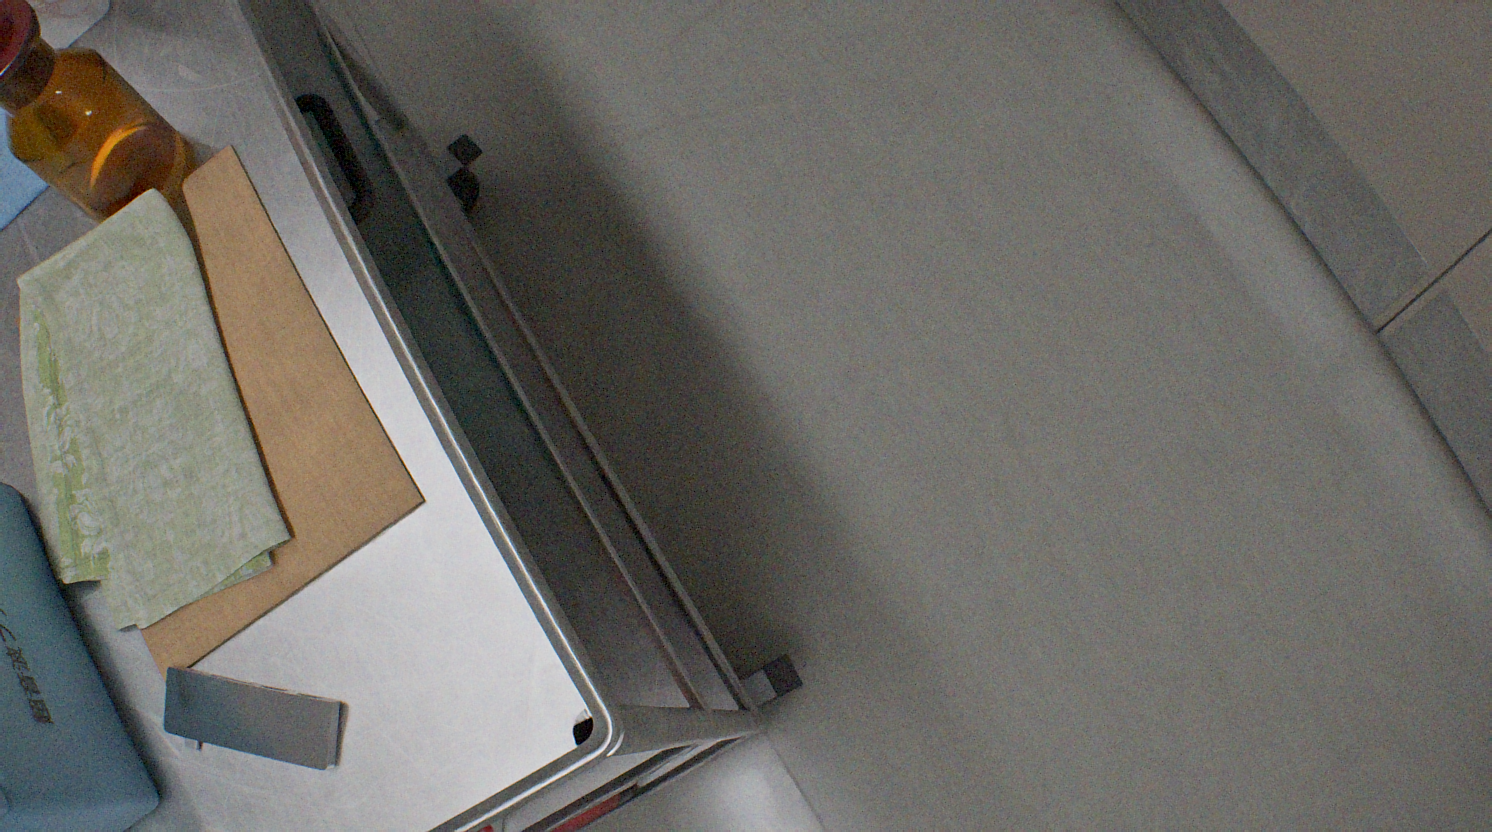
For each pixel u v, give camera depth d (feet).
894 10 5.117
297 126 2.011
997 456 4.560
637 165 5.072
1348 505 4.312
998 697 4.324
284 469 1.872
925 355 4.700
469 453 1.851
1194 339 4.571
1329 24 3.624
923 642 4.416
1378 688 4.107
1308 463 4.379
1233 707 4.183
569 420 4.054
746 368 4.780
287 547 1.837
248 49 2.118
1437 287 3.840
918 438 4.619
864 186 4.916
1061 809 4.180
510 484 2.927
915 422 4.637
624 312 4.907
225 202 2.021
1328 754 4.074
